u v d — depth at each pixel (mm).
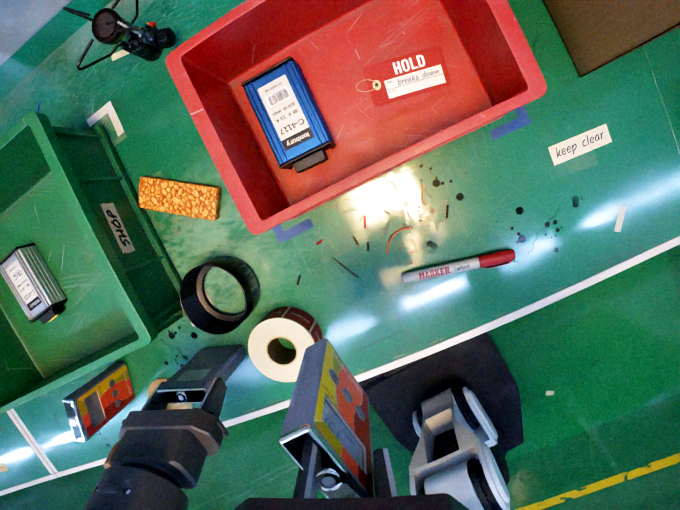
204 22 425
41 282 507
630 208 407
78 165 410
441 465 798
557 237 428
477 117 303
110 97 463
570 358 1266
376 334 488
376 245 461
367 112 419
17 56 467
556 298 445
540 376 1297
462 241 446
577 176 409
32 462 663
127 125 469
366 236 460
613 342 1230
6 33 462
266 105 400
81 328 548
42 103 478
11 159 405
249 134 429
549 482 1398
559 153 406
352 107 420
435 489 715
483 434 1045
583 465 1360
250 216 350
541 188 419
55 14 447
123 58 448
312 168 442
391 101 412
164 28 400
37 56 463
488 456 743
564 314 1234
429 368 1163
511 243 438
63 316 548
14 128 364
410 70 401
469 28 346
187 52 323
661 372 1229
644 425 1286
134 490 278
